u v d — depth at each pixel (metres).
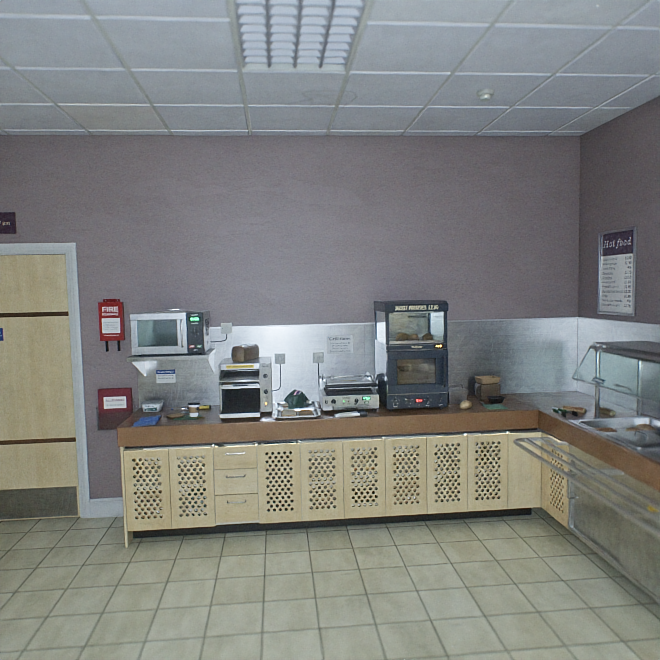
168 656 2.817
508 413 4.158
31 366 4.463
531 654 2.771
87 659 2.808
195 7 2.428
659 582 2.966
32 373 4.468
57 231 4.399
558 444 3.844
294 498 4.107
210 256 4.518
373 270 4.644
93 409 4.525
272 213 4.537
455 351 4.754
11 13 2.457
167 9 2.439
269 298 4.585
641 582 3.116
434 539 4.048
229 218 4.509
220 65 3.062
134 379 4.537
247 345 4.354
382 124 4.245
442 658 2.756
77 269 4.434
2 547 4.073
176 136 4.426
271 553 3.889
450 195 4.655
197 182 4.467
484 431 4.262
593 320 4.592
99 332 4.485
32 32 2.625
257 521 4.115
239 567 3.703
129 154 4.405
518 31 2.729
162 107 3.739
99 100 3.577
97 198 4.408
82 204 4.401
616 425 3.810
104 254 4.444
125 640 2.954
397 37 2.764
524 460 4.244
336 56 2.995
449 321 4.727
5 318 4.419
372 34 2.725
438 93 3.591
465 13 2.535
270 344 4.610
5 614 3.219
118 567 3.739
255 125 4.197
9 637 3.002
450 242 4.685
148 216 4.452
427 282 4.692
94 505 4.565
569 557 3.740
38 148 4.342
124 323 4.492
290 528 4.275
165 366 4.548
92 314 4.470
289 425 4.018
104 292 4.465
